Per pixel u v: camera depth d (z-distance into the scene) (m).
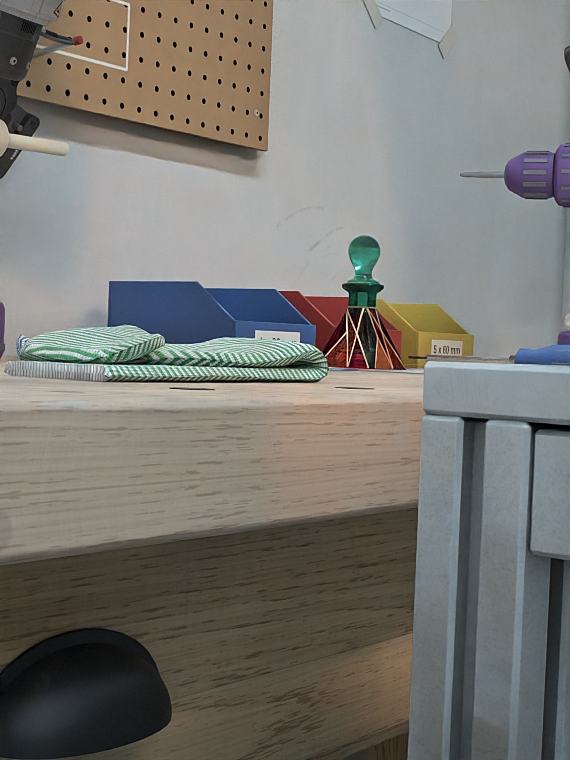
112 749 0.533
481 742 0.402
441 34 1.921
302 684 0.635
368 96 1.781
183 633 0.564
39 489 0.419
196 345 0.724
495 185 2.072
